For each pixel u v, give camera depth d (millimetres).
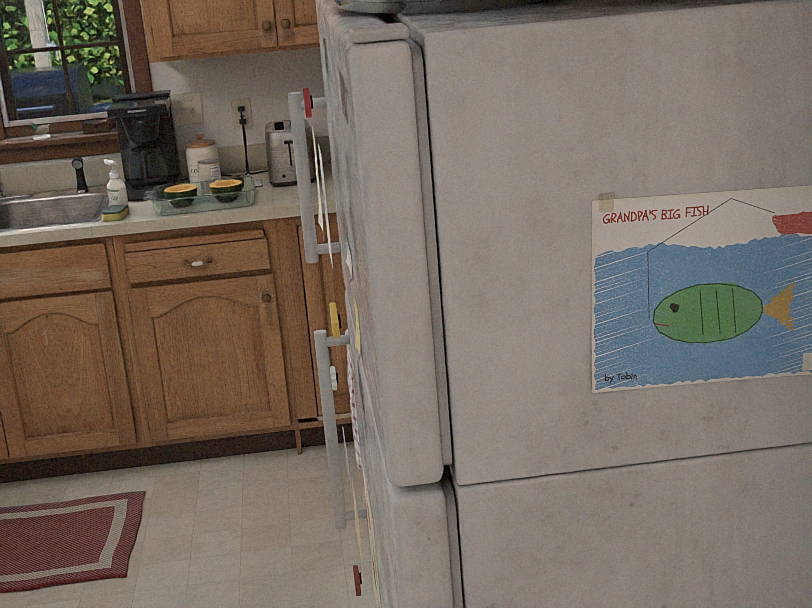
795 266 1328
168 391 4156
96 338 4073
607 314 1321
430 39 1212
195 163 4293
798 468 1407
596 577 1422
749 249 1316
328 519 3843
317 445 4375
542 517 1390
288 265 4081
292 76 4495
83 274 3995
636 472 1386
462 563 1403
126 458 4310
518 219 1279
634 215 1290
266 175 4467
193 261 4020
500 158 1256
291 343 4167
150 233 3997
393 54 1212
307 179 2023
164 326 4079
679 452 1384
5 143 4421
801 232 1317
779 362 1360
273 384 4183
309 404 4242
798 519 1428
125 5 4346
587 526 1400
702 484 1400
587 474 1381
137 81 4430
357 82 1219
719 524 1418
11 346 4050
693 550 1425
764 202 1302
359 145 1243
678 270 1315
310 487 4065
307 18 4125
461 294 1297
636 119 1260
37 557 3744
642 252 1304
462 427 1345
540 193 1273
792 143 1286
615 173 1275
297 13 4118
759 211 1304
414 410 1332
